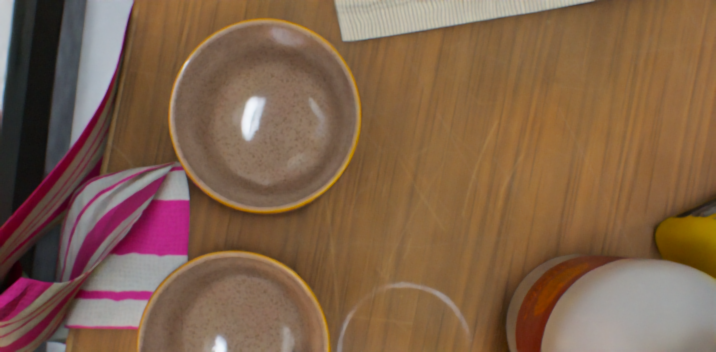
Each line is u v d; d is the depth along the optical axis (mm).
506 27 631
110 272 625
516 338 577
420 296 628
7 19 736
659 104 631
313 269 628
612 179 630
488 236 629
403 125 630
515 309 596
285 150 621
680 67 631
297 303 606
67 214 631
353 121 569
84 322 624
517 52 631
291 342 616
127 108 630
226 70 604
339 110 601
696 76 631
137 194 574
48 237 1226
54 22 1180
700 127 631
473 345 628
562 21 632
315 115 620
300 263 628
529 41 631
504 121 630
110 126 630
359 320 628
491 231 629
